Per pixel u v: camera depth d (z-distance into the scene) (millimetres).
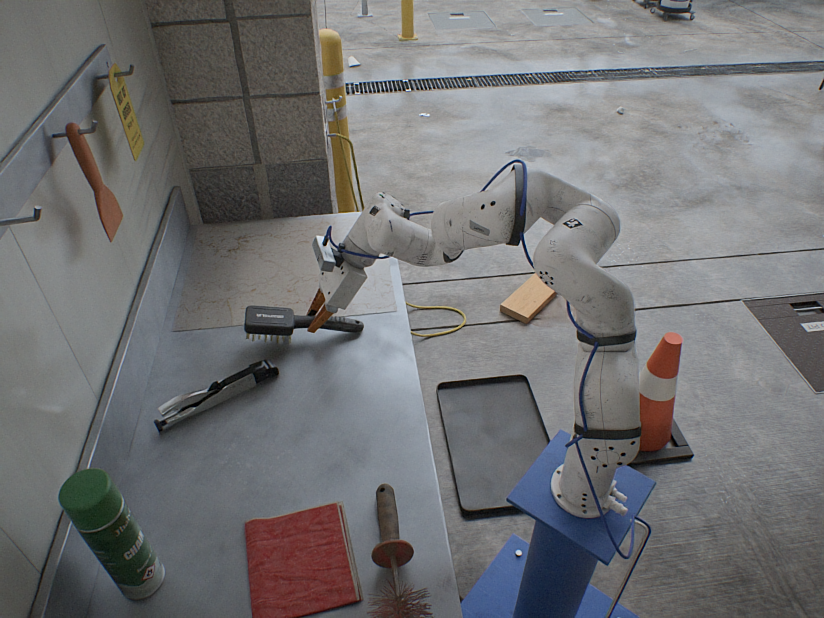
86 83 1050
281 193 1835
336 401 1175
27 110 869
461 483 2042
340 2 6727
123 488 1031
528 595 1439
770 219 3266
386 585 901
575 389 911
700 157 3819
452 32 5830
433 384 2388
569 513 1171
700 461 2099
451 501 1995
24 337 814
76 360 961
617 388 869
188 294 1428
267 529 962
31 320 835
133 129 1177
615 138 4032
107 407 1015
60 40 996
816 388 2345
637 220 3267
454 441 2174
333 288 1210
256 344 1298
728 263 2967
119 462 1039
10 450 757
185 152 1712
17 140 836
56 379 891
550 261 840
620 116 4304
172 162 1599
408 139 4047
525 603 1473
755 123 4207
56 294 915
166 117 1577
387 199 1155
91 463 933
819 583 1763
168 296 1401
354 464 1065
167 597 889
